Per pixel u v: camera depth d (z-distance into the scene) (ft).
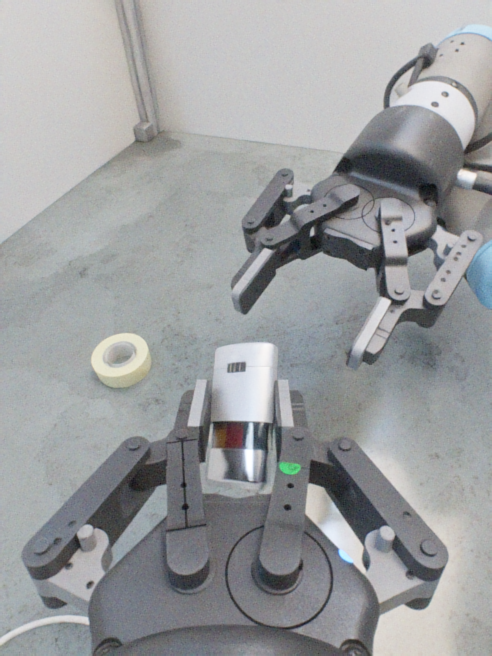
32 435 1.198
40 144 1.947
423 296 0.715
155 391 1.292
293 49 2.109
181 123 2.633
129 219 1.979
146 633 0.343
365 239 0.787
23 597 0.914
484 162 1.088
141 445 0.536
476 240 0.753
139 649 0.273
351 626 0.349
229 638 0.266
